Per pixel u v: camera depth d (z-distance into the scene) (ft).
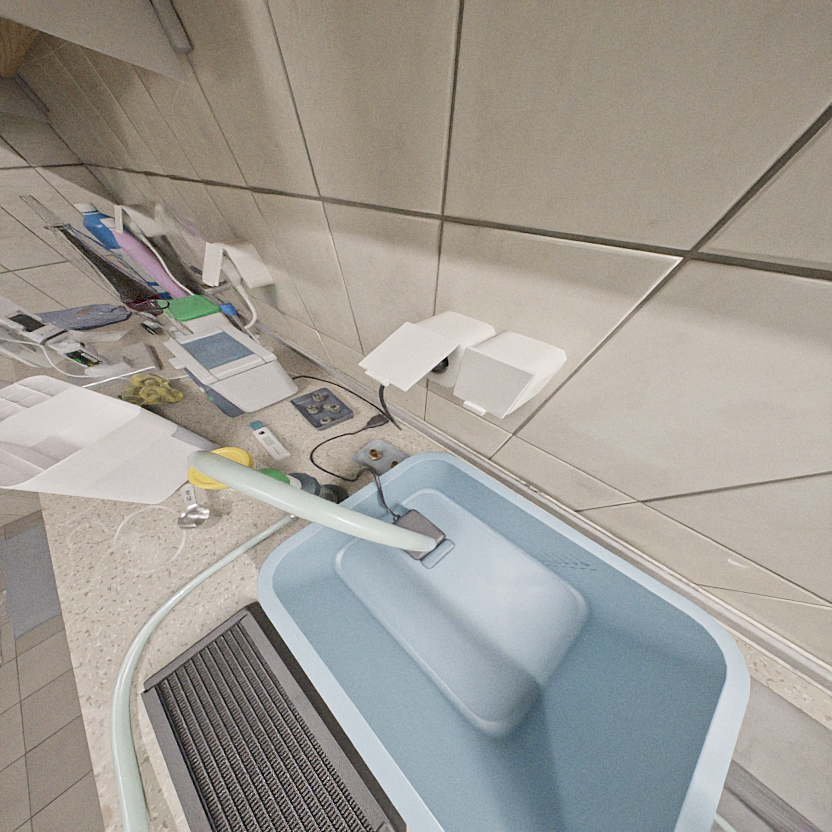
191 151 0.911
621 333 0.450
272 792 0.629
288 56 0.467
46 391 1.086
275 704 0.726
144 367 1.861
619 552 0.977
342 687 0.526
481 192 0.429
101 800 0.673
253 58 0.512
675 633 0.634
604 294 0.423
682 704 0.531
